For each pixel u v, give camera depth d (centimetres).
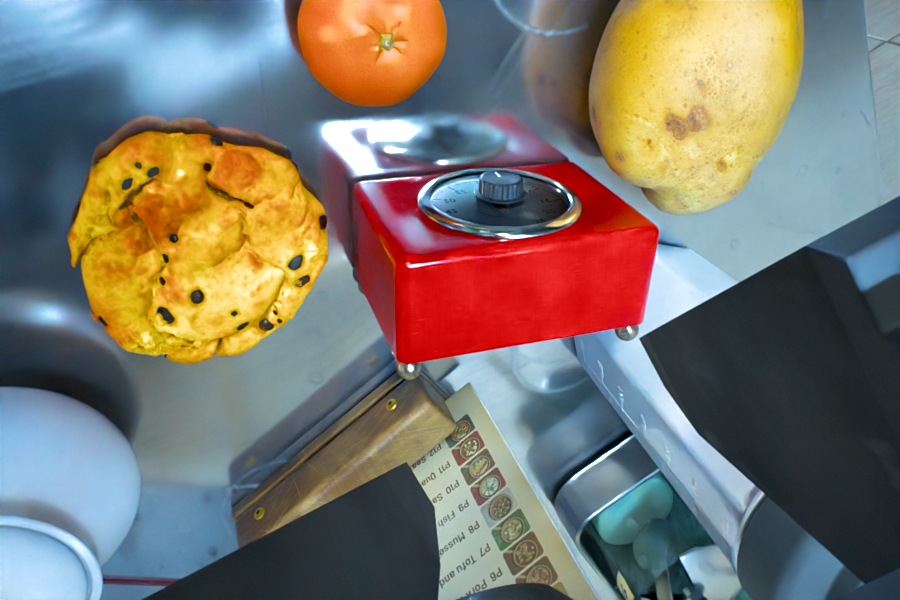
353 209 32.3
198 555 39.6
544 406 42.7
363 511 10.9
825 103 38.7
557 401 42.9
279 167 29.6
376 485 11.7
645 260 29.7
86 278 29.0
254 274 30.3
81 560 27.9
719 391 9.6
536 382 41.6
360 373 37.4
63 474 28.3
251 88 29.1
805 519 9.2
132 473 31.5
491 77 32.1
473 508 33.6
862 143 40.9
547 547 30.3
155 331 30.6
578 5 31.8
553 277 28.6
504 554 31.2
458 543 32.9
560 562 29.5
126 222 28.1
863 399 6.2
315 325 35.2
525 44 31.9
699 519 31.9
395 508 11.9
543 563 29.9
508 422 42.4
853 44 37.5
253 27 28.1
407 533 11.9
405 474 13.1
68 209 29.1
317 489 35.9
